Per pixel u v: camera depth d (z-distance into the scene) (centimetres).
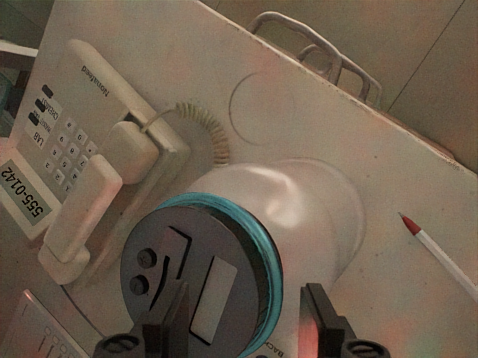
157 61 40.8
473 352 31.2
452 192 30.5
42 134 44.3
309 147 34.9
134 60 42.0
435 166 30.8
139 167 35.8
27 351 54.3
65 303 51.0
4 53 47.2
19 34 115.7
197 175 40.2
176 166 38.8
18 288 54.8
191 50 38.9
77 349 50.1
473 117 95.4
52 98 43.0
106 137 40.4
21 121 50.7
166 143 36.4
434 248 30.8
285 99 35.4
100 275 45.1
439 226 31.2
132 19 41.5
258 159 37.2
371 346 10.7
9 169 45.7
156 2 40.0
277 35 113.7
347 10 104.9
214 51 37.8
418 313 32.6
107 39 43.2
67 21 45.4
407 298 32.8
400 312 33.2
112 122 39.8
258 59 36.0
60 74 42.1
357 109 32.8
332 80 45.4
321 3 107.5
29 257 53.1
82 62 40.6
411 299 32.7
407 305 32.9
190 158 40.4
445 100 97.5
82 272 44.1
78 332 50.6
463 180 30.1
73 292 43.4
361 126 32.8
